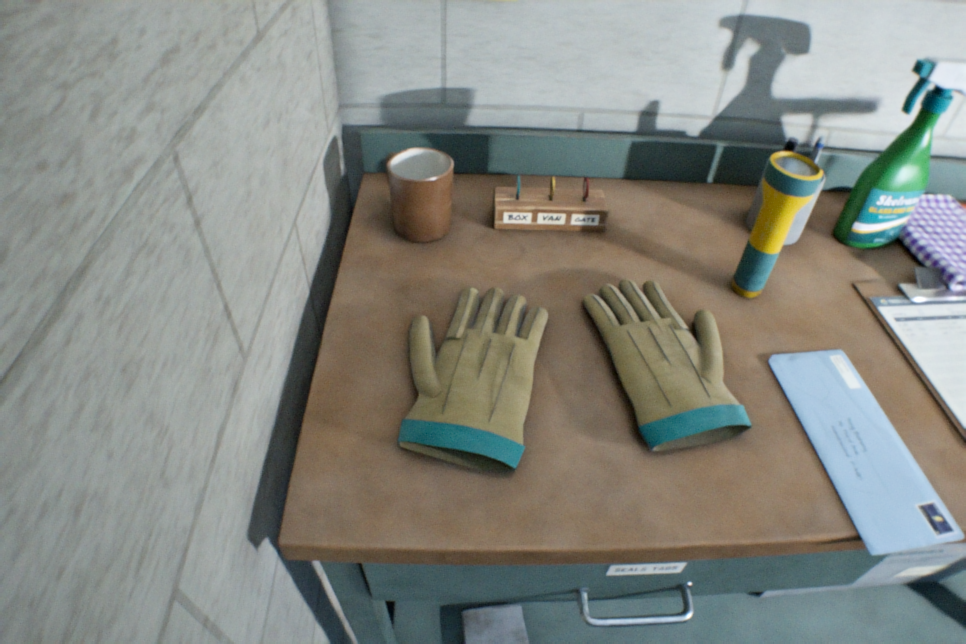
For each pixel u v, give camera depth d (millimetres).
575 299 704
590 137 849
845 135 871
